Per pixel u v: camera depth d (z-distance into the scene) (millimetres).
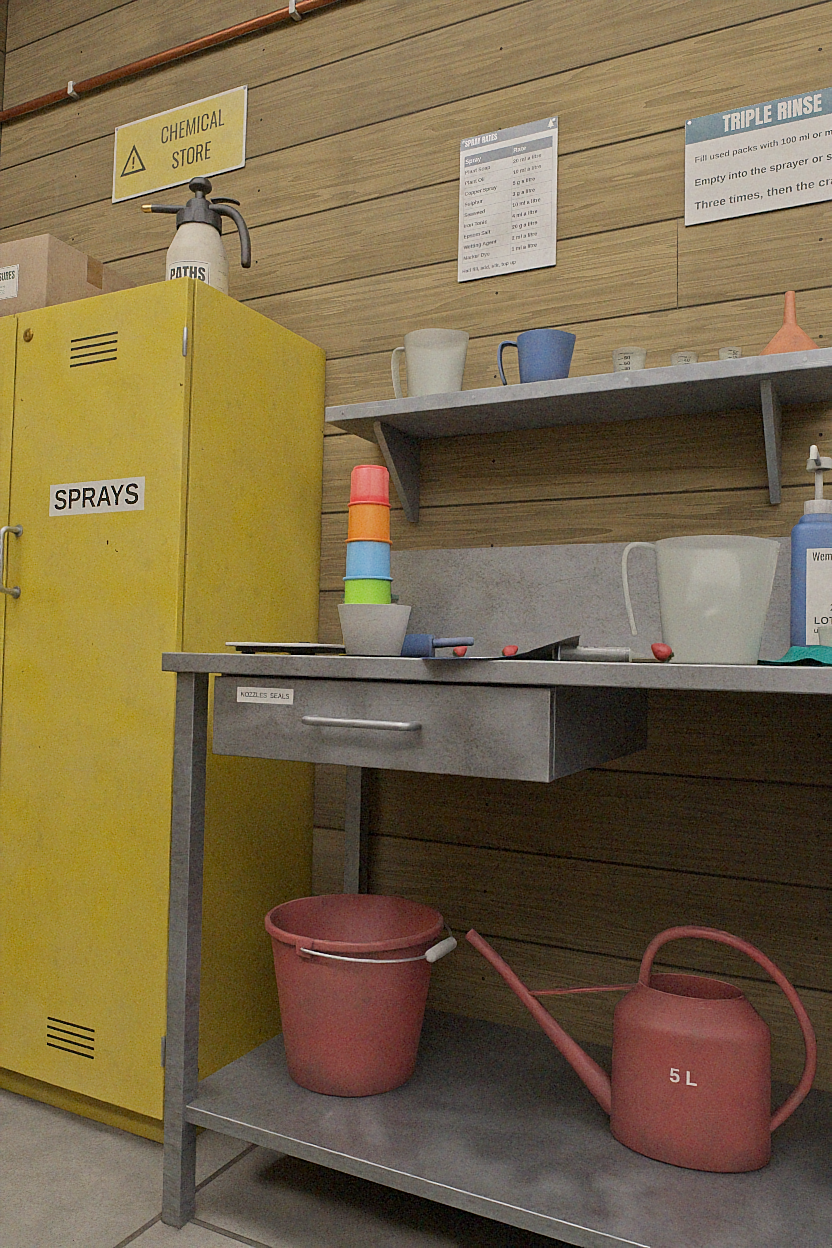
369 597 1641
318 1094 1458
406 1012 1473
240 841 1769
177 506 1620
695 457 1664
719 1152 1252
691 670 1067
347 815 1893
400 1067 1482
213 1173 1553
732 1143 1252
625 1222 1138
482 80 1889
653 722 1678
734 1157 1251
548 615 1759
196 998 1433
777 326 1608
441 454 1896
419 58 1959
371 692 1272
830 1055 1523
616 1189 1210
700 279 1672
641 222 1726
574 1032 1721
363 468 1665
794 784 1568
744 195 1638
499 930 1796
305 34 2098
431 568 1876
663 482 1688
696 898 1631
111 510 1691
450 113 1919
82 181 2406
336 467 2011
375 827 1930
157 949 1600
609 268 1751
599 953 1707
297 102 2100
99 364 1721
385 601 1657
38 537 1776
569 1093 1480
